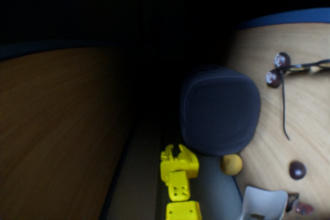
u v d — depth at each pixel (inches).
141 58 61.95
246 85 9.46
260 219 8.62
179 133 32.09
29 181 5.62
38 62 7.40
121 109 27.78
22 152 5.67
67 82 11.61
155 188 19.16
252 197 9.47
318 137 4.08
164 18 51.13
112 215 14.80
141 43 33.85
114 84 24.64
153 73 32.31
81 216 10.12
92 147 15.74
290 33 5.19
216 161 22.50
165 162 7.76
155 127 35.73
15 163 4.82
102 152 18.16
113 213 15.12
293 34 4.94
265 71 9.50
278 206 5.80
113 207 16.07
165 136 31.65
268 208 7.01
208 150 11.42
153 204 16.55
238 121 9.68
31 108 7.00
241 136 10.30
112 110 23.23
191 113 10.88
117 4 47.75
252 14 34.14
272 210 6.30
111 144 21.54
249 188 10.42
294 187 5.51
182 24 52.21
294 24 4.47
